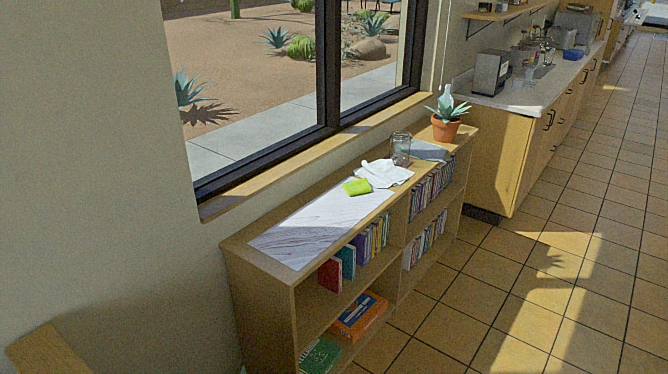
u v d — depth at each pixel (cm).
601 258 266.5
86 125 96.9
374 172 184.9
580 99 431.4
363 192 173.1
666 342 206.8
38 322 101.3
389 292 219.7
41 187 92.8
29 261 95.3
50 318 103.6
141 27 100.2
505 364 198.2
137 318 126.7
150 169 114.9
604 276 251.5
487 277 251.8
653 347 204.4
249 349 168.7
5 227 88.9
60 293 104.0
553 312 227.0
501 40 334.7
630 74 676.8
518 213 312.5
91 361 117.5
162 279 130.2
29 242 94.1
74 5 86.6
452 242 278.4
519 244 279.8
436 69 248.4
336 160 190.6
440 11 229.0
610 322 219.7
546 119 282.7
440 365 198.3
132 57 100.8
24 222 91.9
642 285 244.1
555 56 376.8
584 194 336.9
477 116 271.8
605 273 253.9
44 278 99.4
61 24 85.7
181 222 129.6
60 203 97.4
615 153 406.0
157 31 103.9
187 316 144.2
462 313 226.9
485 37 301.4
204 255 142.0
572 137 439.5
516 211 314.9
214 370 165.9
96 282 111.6
